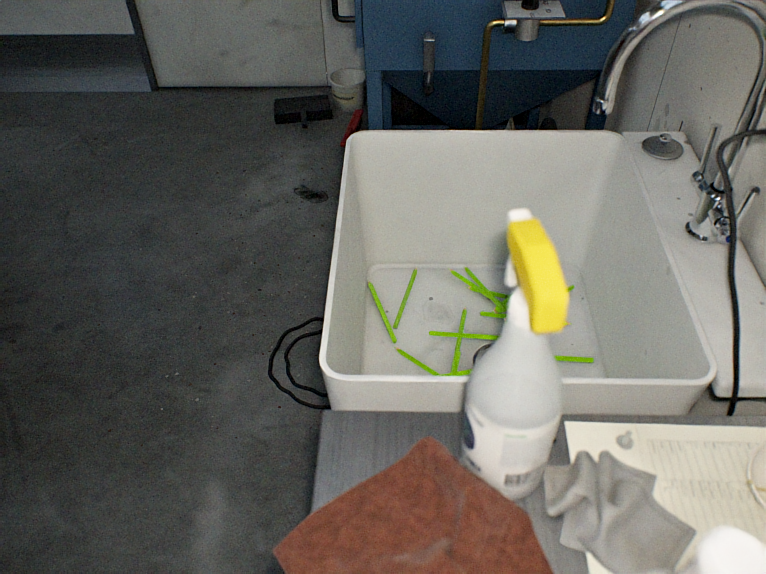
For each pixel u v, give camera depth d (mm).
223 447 1749
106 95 3051
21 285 2190
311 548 631
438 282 1379
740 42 1005
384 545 631
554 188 1279
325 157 2668
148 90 3073
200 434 1778
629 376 1090
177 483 1679
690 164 1123
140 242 2329
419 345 1262
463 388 830
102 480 1689
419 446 676
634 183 1110
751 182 969
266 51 2935
